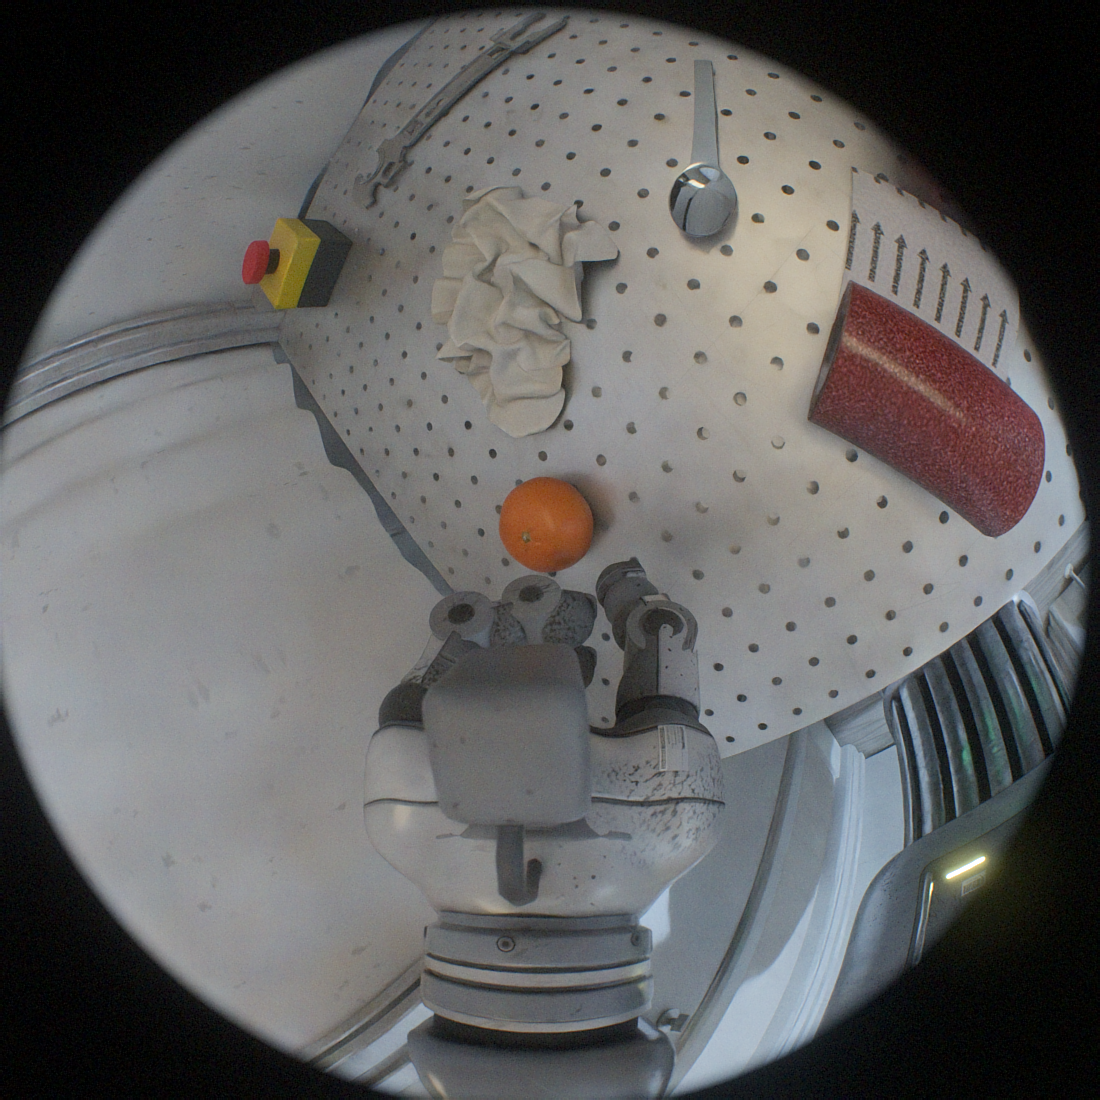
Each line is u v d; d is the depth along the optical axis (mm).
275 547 265
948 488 86
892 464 103
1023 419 52
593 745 96
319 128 173
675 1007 298
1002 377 72
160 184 108
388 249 231
